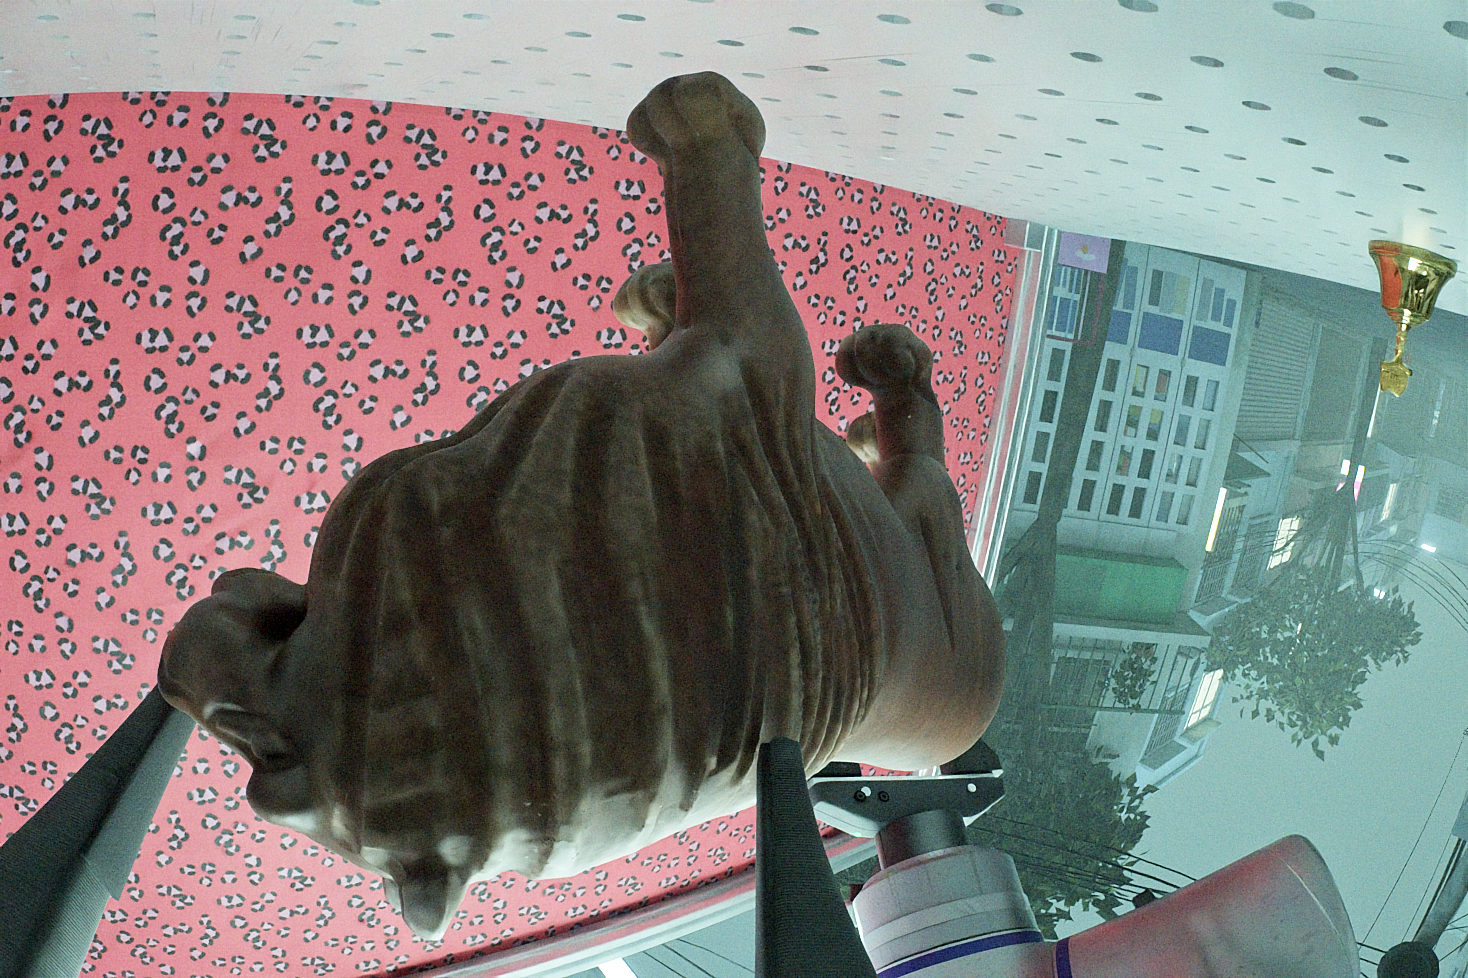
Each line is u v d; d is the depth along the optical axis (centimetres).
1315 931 29.2
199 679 8.2
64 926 6.0
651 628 9.2
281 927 71.1
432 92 54.9
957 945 38.4
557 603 8.8
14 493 47.5
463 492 9.2
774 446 11.9
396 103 59.6
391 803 7.7
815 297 92.1
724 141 12.2
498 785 8.0
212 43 34.4
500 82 50.2
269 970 70.9
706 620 10.0
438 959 84.9
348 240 60.9
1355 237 48.9
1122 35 24.1
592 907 97.6
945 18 26.9
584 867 9.1
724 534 10.5
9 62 29.5
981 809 49.1
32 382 46.8
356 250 61.5
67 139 43.4
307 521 65.0
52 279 45.9
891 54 33.6
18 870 6.0
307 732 8.2
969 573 18.4
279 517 63.3
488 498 9.3
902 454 19.3
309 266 59.5
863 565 13.3
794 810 9.2
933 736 17.6
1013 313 113.2
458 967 85.9
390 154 60.8
